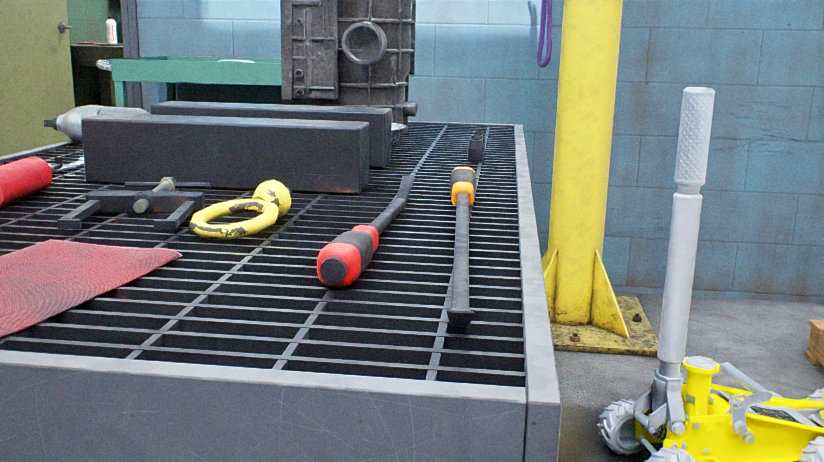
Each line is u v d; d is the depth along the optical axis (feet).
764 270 10.372
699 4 9.715
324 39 5.233
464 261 2.329
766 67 9.789
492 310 2.079
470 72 10.244
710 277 10.480
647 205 10.362
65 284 2.185
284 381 1.595
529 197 3.455
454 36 10.163
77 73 16.475
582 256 8.986
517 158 4.540
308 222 3.010
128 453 1.670
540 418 1.537
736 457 5.998
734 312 9.967
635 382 7.886
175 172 3.594
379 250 2.691
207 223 2.956
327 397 1.582
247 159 3.538
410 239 2.777
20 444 1.698
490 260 2.550
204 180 3.586
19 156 4.306
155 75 8.978
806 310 10.096
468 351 1.808
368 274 2.404
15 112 13.138
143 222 2.987
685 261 5.686
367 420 1.583
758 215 10.217
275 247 2.639
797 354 8.673
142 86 10.829
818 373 8.189
